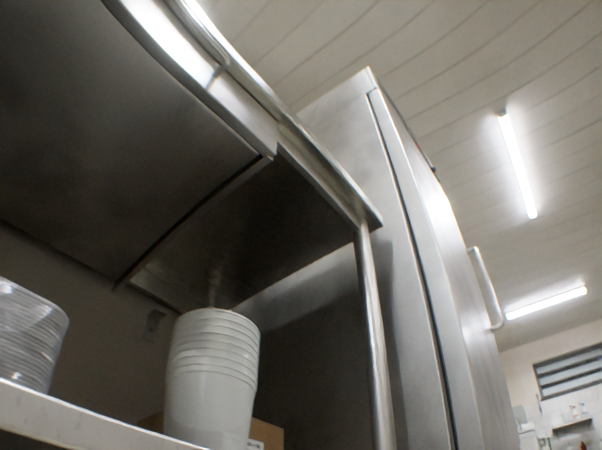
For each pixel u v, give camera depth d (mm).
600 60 1853
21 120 436
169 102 441
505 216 3106
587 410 4316
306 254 913
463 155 2565
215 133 499
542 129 2248
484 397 682
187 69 400
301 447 813
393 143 992
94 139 477
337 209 731
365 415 739
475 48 1822
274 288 1084
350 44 1847
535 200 2878
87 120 447
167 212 638
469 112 2211
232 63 479
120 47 369
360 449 719
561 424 4321
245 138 504
